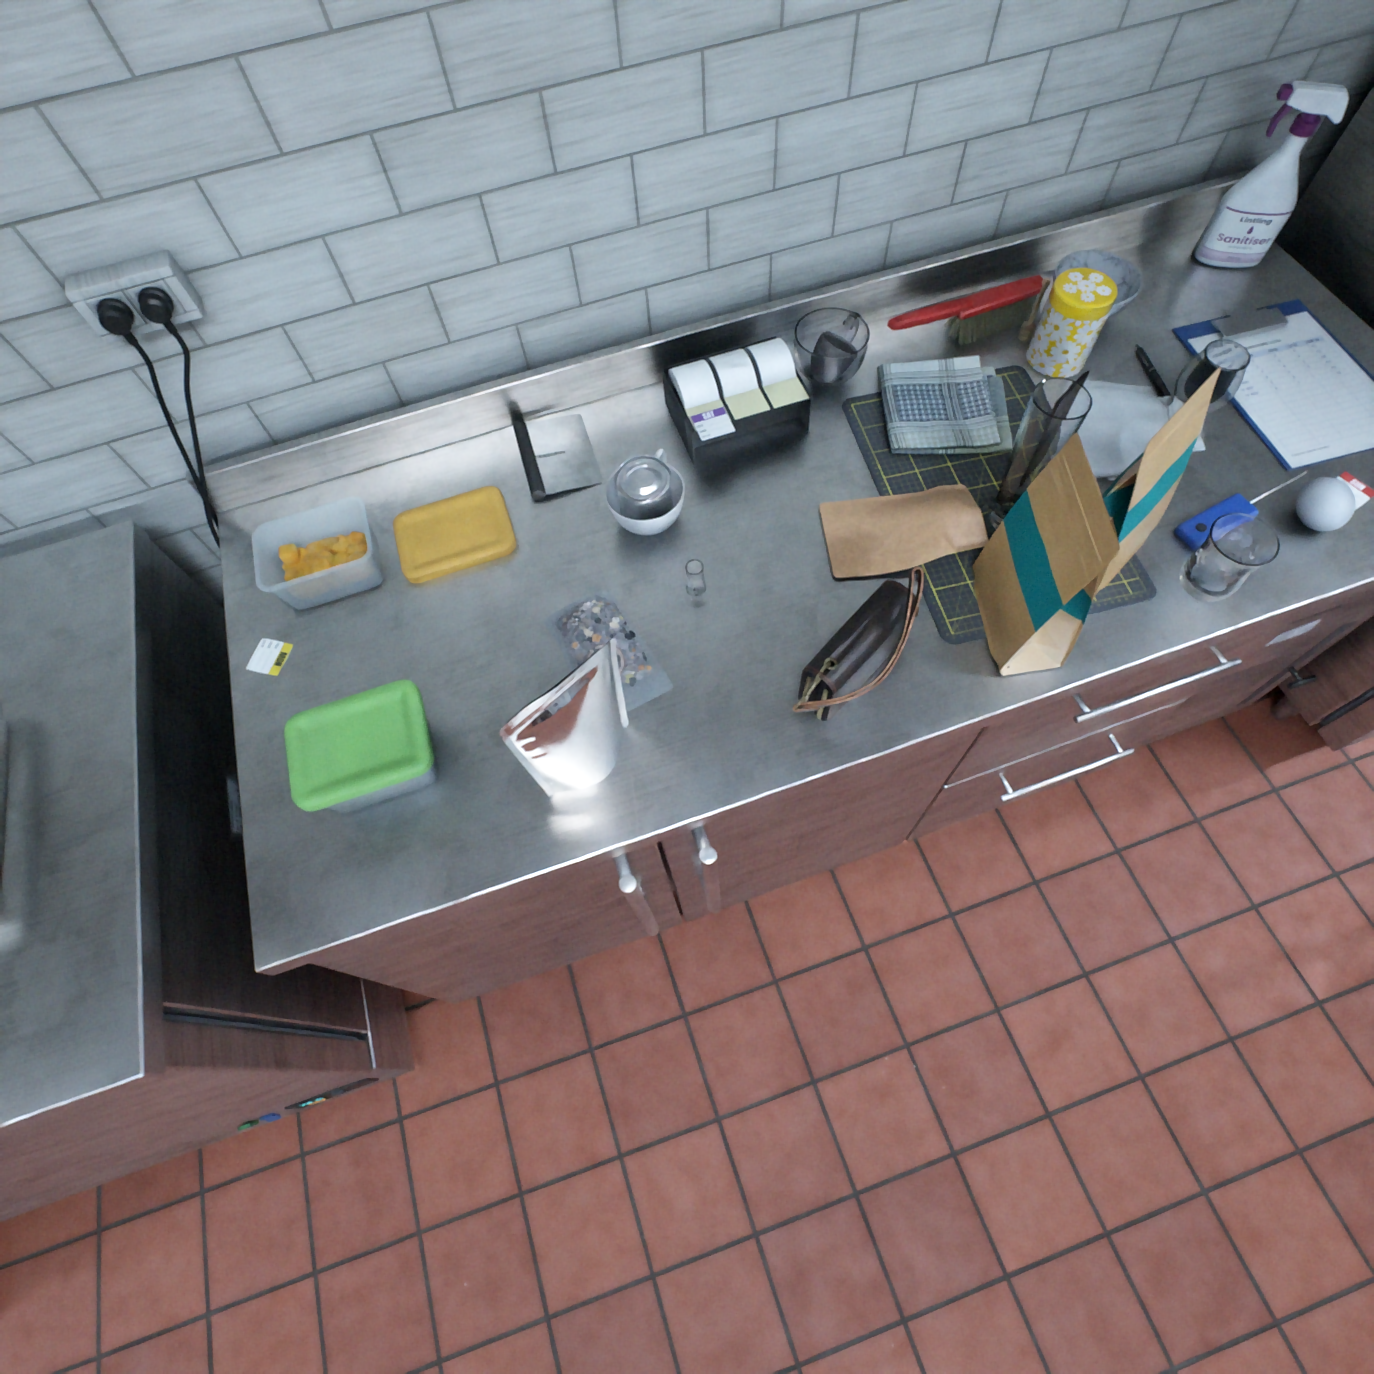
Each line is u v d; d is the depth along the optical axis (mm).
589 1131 1569
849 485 1185
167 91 813
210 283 986
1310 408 1201
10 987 860
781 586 1111
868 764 1007
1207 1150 1497
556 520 1185
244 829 992
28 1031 838
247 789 1017
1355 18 1204
